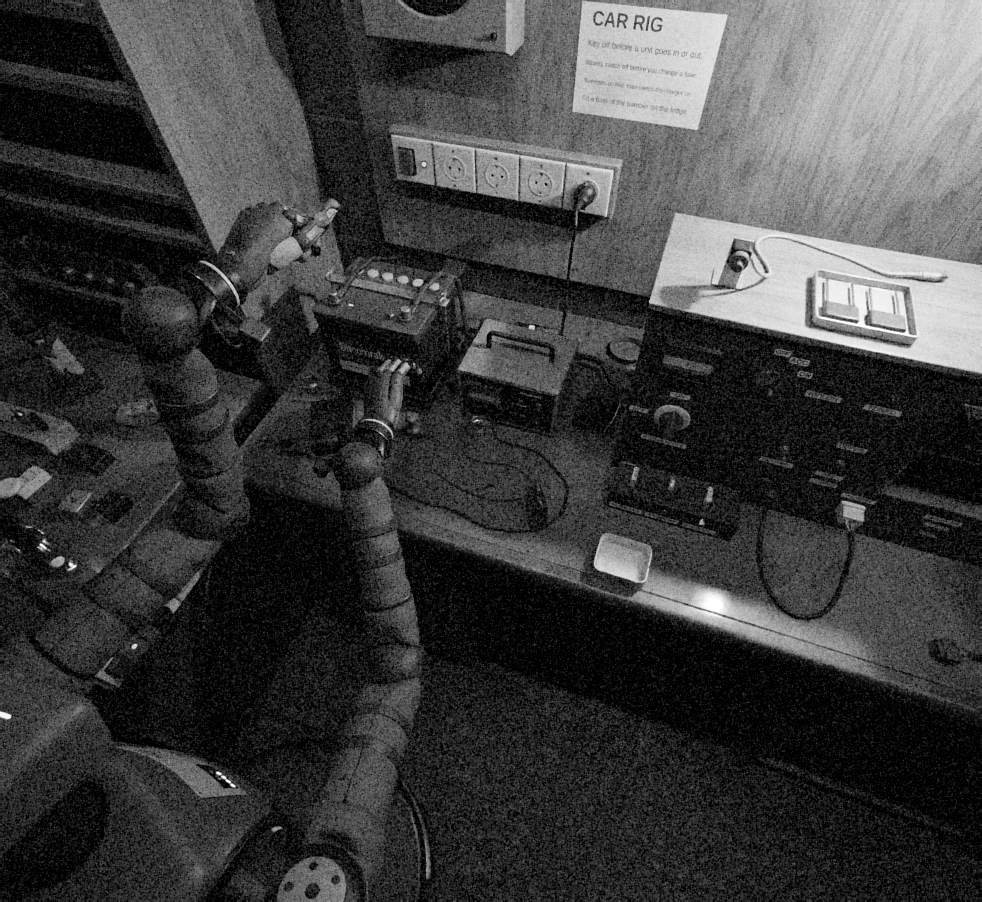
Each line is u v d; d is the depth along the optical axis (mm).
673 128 913
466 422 1074
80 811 494
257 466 1031
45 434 1089
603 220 1076
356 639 1687
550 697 1585
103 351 1295
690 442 912
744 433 857
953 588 882
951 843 1379
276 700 1582
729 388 801
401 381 903
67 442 1121
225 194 991
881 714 1127
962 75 753
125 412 1151
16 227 1269
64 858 483
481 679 1616
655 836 1385
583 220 1090
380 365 969
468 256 1247
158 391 608
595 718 1550
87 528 1010
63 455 1111
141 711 1138
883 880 1335
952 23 720
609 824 1400
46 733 379
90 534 1002
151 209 1021
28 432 1093
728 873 1341
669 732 1527
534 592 1777
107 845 507
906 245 929
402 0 846
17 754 369
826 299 724
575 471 1022
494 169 1033
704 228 843
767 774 1465
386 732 700
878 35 750
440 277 1070
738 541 934
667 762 1483
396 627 817
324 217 642
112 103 840
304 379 1118
